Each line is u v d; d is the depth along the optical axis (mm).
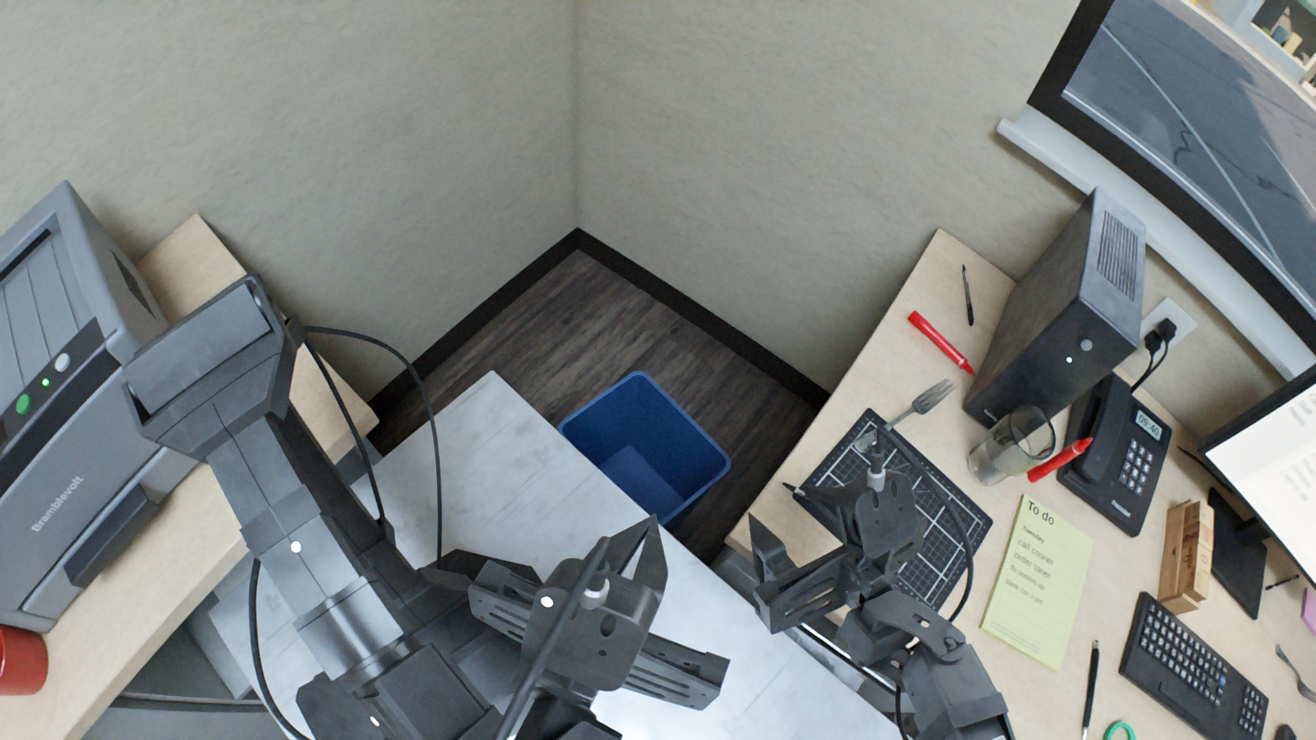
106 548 413
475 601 315
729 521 1409
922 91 763
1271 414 472
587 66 1205
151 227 656
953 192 855
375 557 390
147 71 508
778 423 1546
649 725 524
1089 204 602
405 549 601
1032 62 599
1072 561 620
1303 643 524
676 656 299
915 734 1142
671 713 531
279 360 265
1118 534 647
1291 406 440
